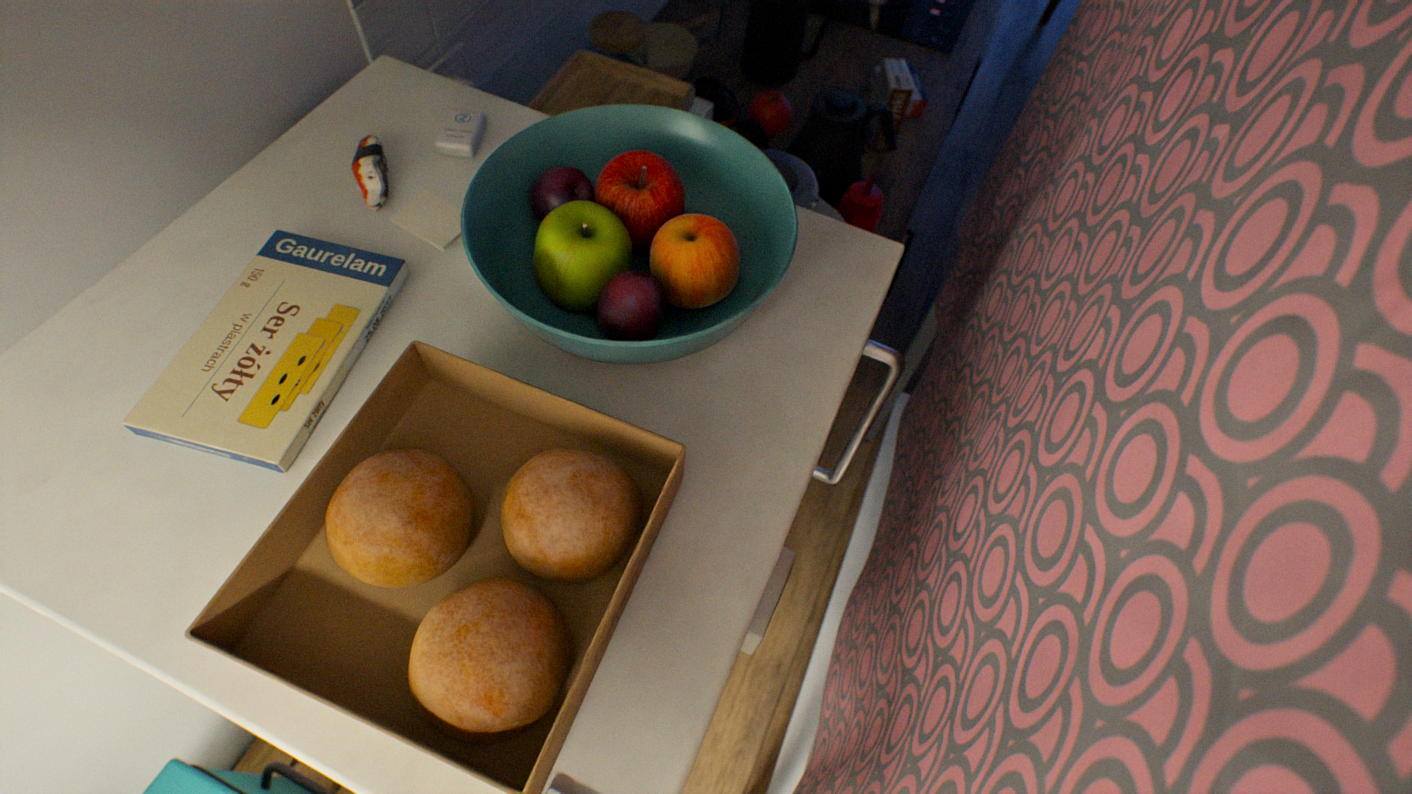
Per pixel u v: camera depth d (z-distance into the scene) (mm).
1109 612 280
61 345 522
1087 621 294
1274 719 177
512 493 432
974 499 497
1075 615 306
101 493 465
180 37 594
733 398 533
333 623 426
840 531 1807
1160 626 243
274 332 520
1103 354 369
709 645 436
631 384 534
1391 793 143
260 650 416
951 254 2348
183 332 535
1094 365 375
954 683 421
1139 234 403
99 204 586
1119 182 474
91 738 809
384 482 419
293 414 485
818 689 1385
